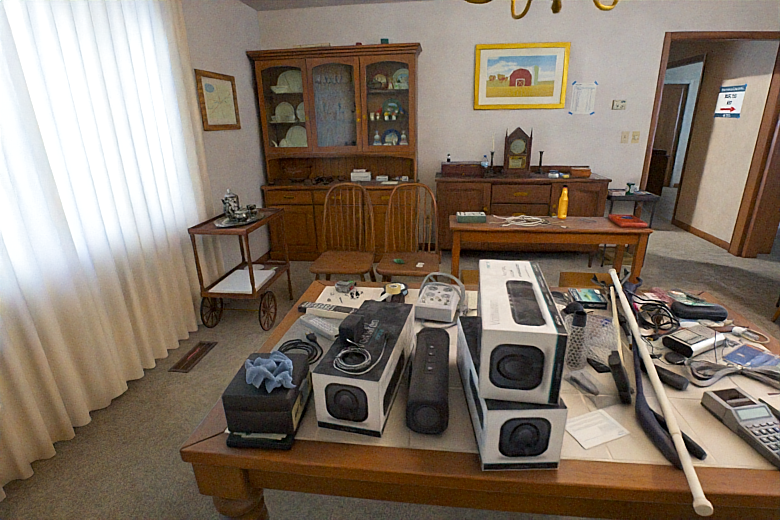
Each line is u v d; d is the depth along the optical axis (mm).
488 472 727
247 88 3672
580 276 2777
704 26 3405
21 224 1553
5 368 1518
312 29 3807
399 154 3786
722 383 947
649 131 3738
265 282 2821
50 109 1658
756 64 3820
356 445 796
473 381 812
